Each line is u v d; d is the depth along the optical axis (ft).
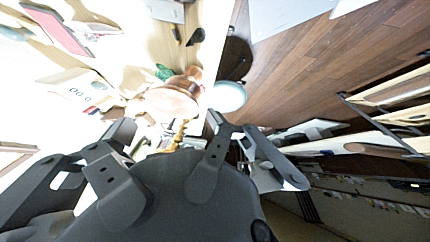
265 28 1.890
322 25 1.785
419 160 4.698
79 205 1.517
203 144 5.346
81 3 0.512
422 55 1.930
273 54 2.312
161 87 0.379
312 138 4.668
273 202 12.534
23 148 0.870
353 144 3.062
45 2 0.525
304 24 1.800
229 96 1.911
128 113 0.985
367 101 2.558
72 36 0.641
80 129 1.284
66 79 0.750
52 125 1.036
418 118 2.062
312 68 2.500
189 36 0.590
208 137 9.797
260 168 0.184
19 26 0.650
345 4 0.614
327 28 1.813
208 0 0.453
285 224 7.292
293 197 10.952
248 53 2.355
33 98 0.884
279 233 6.078
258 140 0.216
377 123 2.216
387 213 5.769
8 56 0.734
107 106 1.255
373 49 2.012
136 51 0.712
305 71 2.591
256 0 1.594
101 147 0.190
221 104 2.178
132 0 0.481
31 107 0.885
